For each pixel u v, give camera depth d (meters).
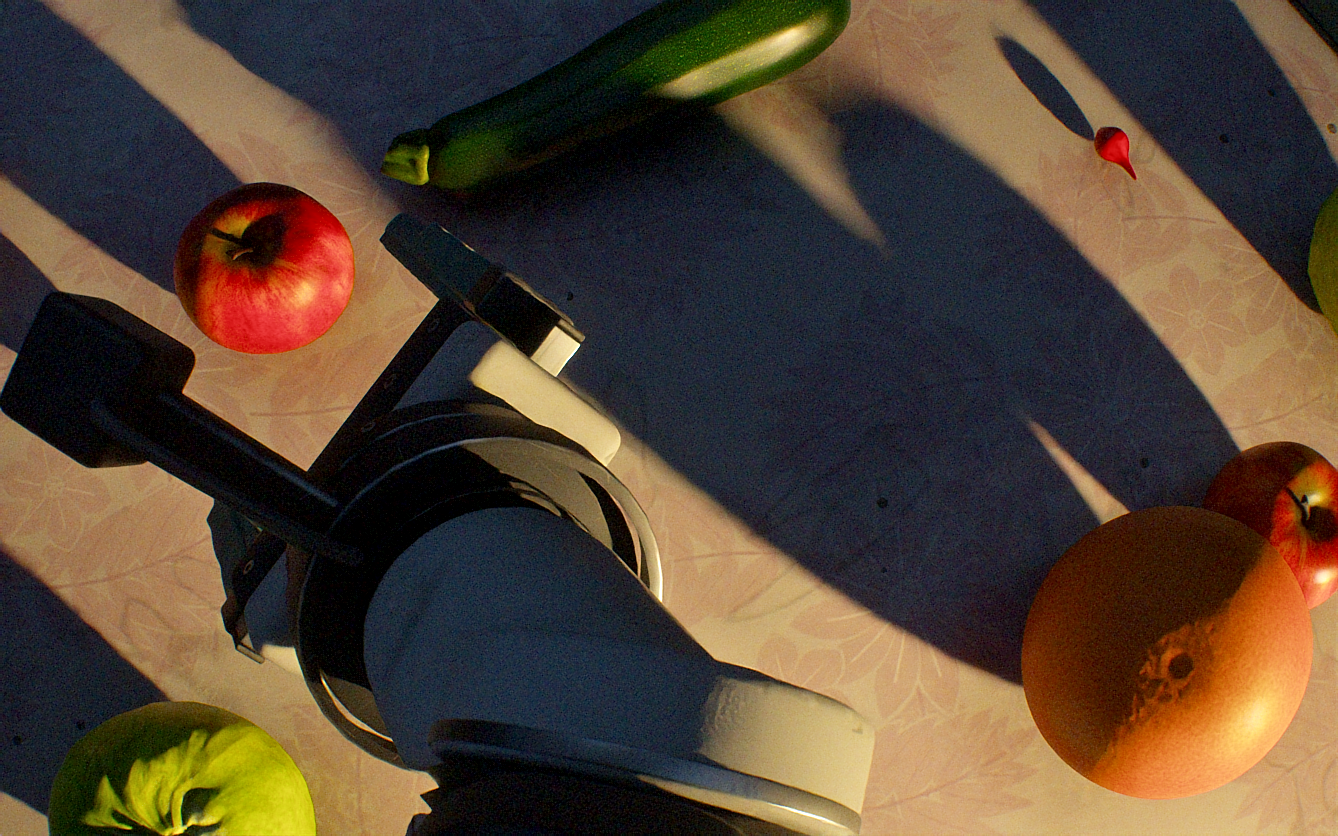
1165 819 0.515
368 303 0.555
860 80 0.595
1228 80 0.609
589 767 0.166
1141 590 0.443
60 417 0.221
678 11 0.544
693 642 0.207
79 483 0.528
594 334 0.556
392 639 0.230
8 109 0.571
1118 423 0.559
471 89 0.583
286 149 0.571
